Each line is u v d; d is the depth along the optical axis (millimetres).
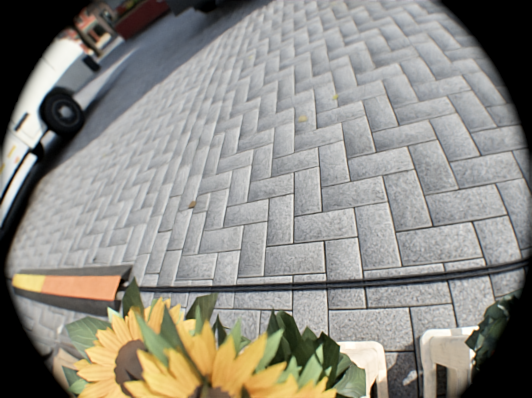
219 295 856
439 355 397
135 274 1119
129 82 3486
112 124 2670
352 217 780
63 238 1743
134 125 2226
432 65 954
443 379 466
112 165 1969
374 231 724
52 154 3795
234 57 1964
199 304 261
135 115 2383
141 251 1185
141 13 6958
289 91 1315
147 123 2093
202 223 1086
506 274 503
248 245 909
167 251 1104
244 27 2321
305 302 711
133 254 1202
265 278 808
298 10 1949
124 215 1442
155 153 1675
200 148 1436
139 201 1442
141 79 3174
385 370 498
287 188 967
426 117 840
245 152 1210
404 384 501
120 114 2713
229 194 1102
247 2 2920
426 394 419
